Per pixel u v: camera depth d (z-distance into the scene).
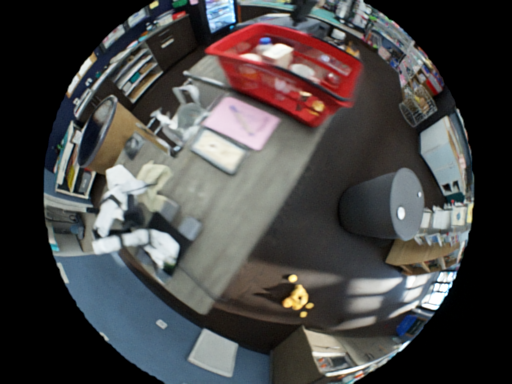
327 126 1.528
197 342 0.824
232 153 0.502
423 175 1.458
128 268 1.185
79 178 1.239
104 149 0.629
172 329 0.853
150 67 1.353
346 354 0.652
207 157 0.507
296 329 1.188
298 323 1.203
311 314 1.221
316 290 1.270
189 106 0.681
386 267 1.278
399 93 1.719
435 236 0.537
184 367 0.435
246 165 0.503
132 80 1.242
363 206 0.958
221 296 1.263
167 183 0.495
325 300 1.246
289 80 0.342
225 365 0.652
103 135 0.566
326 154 1.476
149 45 0.975
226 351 0.867
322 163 1.462
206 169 0.501
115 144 0.710
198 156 0.509
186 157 0.508
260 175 0.498
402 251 1.097
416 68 0.936
